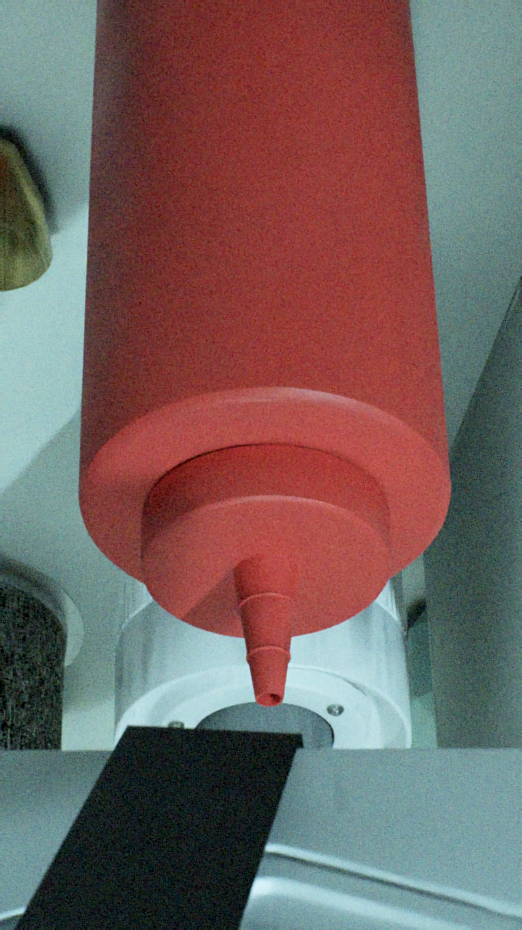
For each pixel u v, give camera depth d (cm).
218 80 37.2
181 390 33.8
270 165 36.1
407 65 39.7
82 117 50.9
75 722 70.5
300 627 36.1
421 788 17.6
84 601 65.5
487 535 55.9
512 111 51.0
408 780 17.8
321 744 51.3
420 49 49.5
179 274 35.1
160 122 37.2
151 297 35.2
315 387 33.6
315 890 16.1
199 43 37.9
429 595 61.0
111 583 64.8
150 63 38.2
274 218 35.4
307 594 35.4
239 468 33.9
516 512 53.6
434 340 36.4
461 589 57.8
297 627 36.1
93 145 39.2
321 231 35.4
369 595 35.5
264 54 37.5
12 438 59.7
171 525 34.0
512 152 52.0
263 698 33.9
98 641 67.1
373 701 52.3
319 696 51.0
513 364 55.1
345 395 33.7
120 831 16.3
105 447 34.5
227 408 33.6
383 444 34.3
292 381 33.6
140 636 51.7
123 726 51.7
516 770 17.9
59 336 56.6
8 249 50.9
